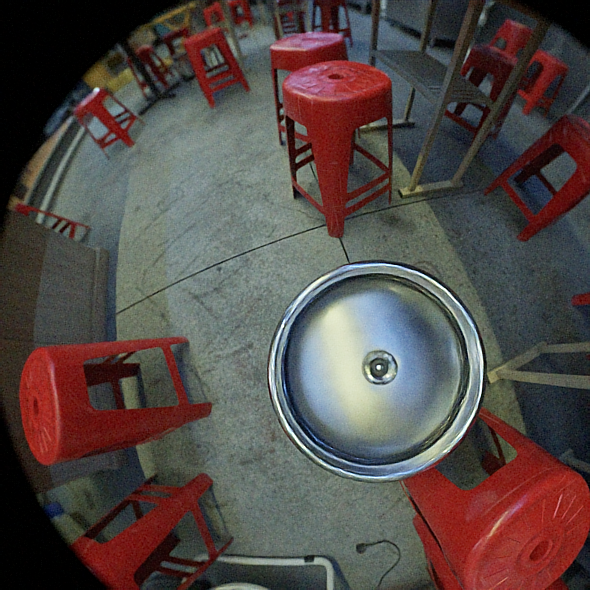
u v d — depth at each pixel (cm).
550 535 17.2
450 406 35.5
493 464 54.2
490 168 85.9
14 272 28.5
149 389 64.0
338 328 36.8
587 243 79.0
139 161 90.0
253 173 83.1
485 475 59.2
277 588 49.0
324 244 75.4
